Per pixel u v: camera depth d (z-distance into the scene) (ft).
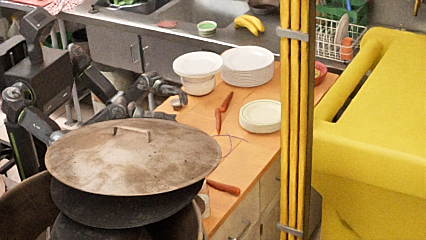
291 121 5.017
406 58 7.025
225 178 7.478
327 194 6.246
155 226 5.913
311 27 4.470
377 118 6.002
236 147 8.003
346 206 6.192
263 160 7.736
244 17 10.799
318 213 10.355
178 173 5.278
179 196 5.407
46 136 7.712
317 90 9.089
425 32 10.585
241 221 7.505
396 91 6.410
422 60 6.960
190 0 12.674
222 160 7.784
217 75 9.634
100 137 5.758
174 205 5.314
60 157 5.511
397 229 5.988
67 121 14.302
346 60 9.829
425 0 10.337
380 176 5.716
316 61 9.428
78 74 9.051
